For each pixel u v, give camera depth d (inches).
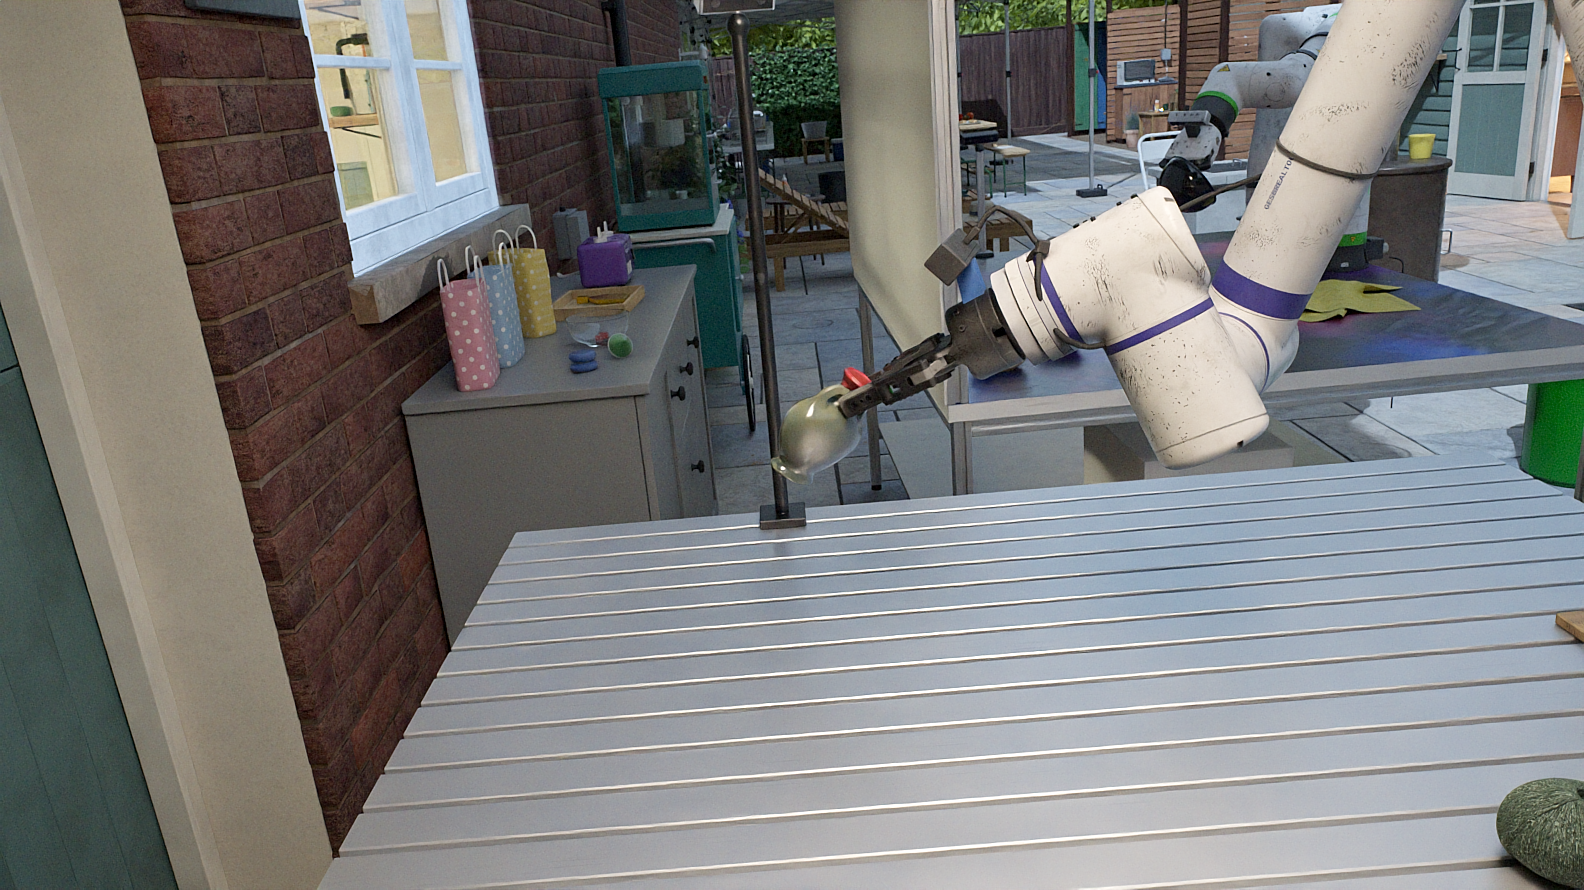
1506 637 41.51
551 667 45.83
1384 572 47.38
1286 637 42.87
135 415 59.84
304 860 68.63
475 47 117.28
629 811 36.03
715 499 140.74
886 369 43.90
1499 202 340.12
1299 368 83.93
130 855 63.07
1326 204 38.62
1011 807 34.58
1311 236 39.23
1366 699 38.47
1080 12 1598.01
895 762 37.33
